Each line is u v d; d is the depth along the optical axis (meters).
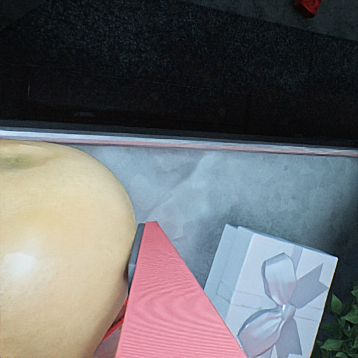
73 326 0.116
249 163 0.379
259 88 1.519
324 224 0.430
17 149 0.134
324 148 0.340
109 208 0.126
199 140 0.285
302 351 0.374
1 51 1.117
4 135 0.227
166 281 0.093
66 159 0.132
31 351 0.111
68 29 1.192
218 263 0.363
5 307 0.105
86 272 0.116
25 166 0.127
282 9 1.556
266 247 0.346
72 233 0.115
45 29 1.164
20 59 1.138
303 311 0.371
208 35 1.407
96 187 0.127
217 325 0.076
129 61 1.280
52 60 1.176
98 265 0.119
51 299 0.110
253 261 0.341
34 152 0.134
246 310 0.341
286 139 1.260
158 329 0.074
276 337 0.346
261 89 1.524
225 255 0.360
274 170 0.393
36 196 0.116
